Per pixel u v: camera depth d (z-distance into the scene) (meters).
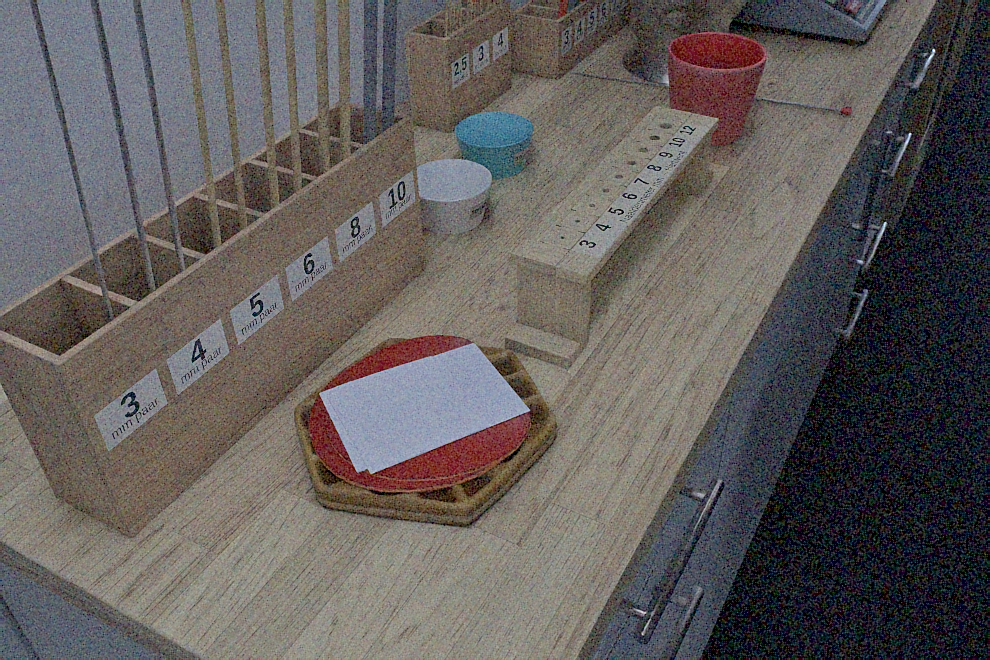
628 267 0.831
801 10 1.231
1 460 0.658
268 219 0.625
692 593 0.846
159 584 0.570
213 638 0.538
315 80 0.974
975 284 2.319
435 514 0.594
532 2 1.180
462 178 0.919
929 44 2.120
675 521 0.858
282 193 0.690
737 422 1.026
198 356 0.603
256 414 0.678
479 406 0.652
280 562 0.581
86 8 0.711
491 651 0.527
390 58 0.693
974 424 1.926
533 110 1.098
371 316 0.779
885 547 1.682
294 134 0.624
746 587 1.621
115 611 0.561
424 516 0.598
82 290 0.566
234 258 0.607
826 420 1.947
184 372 0.596
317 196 0.666
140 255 0.619
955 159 2.838
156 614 0.553
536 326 0.743
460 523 0.596
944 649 1.516
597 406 0.687
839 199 1.267
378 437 0.630
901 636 1.537
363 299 0.760
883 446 1.883
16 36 0.668
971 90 3.233
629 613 0.666
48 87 0.702
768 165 0.976
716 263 0.833
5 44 0.662
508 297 0.799
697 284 0.808
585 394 0.698
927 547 1.679
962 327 2.184
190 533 0.601
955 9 2.108
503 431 0.633
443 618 0.545
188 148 0.845
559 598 0.554
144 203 0.818
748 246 0.853
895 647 1.521
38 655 0.816
